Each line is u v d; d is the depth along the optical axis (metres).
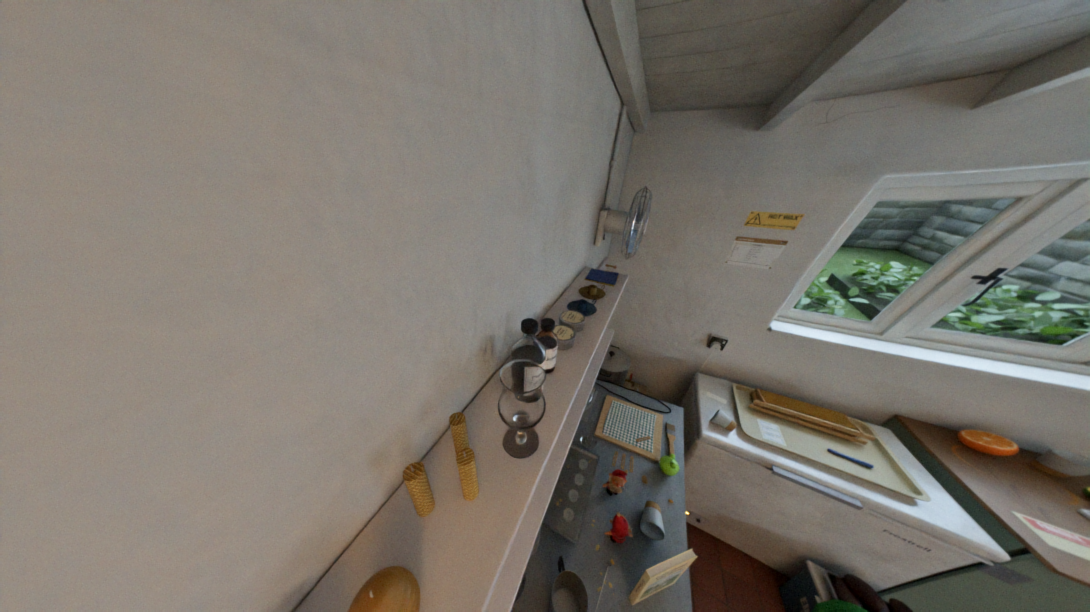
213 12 0.188
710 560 1.736
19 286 0.163
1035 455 1.513
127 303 0.183
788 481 1.376
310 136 0.230
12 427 0.174
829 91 1.136
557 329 0.780
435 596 0.351
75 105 0.162
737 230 1.482
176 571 0.246
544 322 0.615
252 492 0.267
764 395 1.613
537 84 0.507
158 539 0.230
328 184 0.247
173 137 0.182
